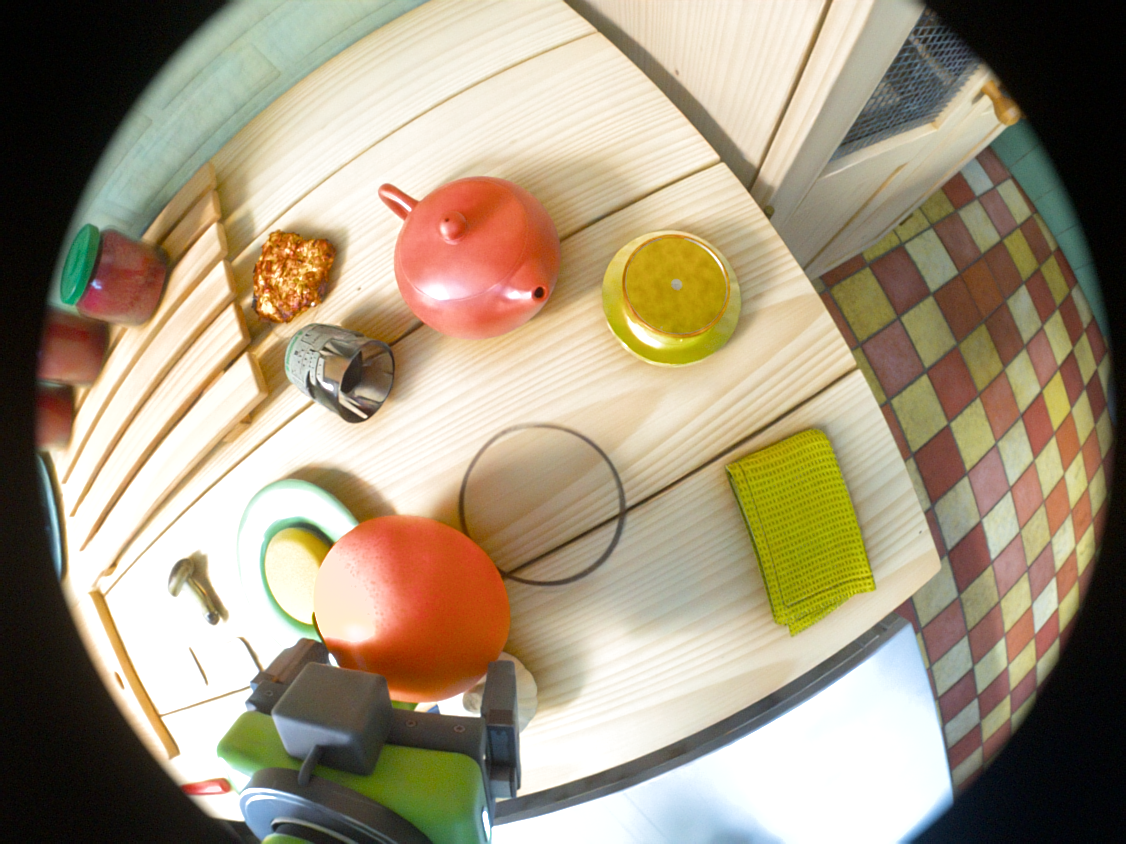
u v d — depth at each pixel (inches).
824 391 10.40
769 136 10.08
